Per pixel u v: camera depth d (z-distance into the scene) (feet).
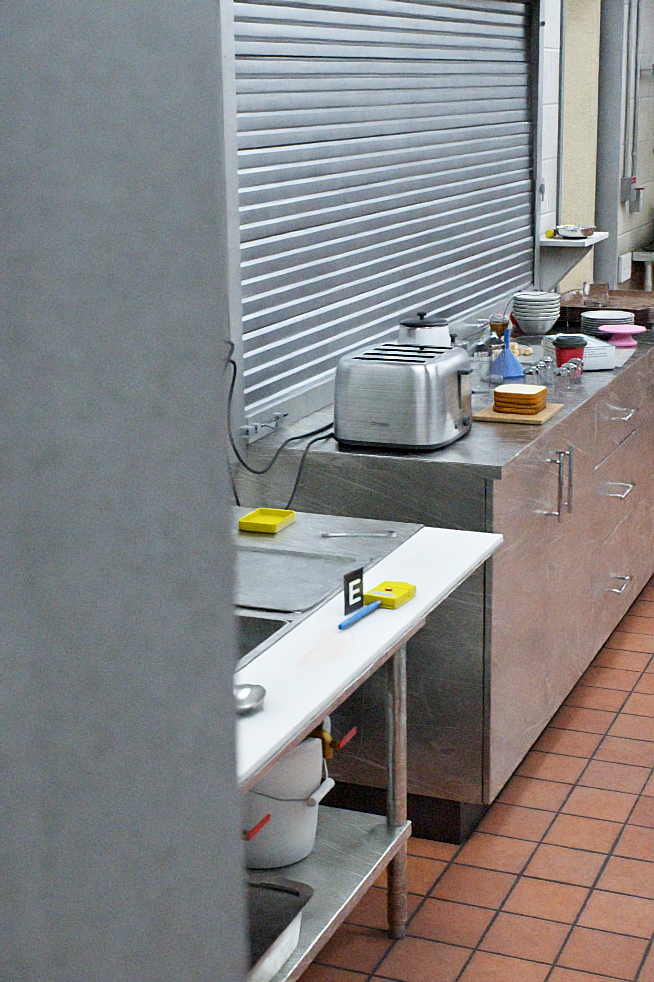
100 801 1.437
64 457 1.330
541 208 19.113
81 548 1.368
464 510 10.974
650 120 24.602
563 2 19.112
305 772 9.548
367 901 10.868
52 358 1.300
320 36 12.425
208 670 1.622
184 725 1.582
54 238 1.288
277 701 7.042
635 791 12.479
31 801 1.242
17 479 1.267
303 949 8.750
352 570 8.869
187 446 1.537
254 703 6.977
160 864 1.559
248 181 11.330
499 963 10.079
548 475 12.225
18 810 1.226
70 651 1.366
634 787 12.550
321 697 7.080
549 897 10.882
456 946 10.285
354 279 13.317
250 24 11.264
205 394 1.563
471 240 16.224
